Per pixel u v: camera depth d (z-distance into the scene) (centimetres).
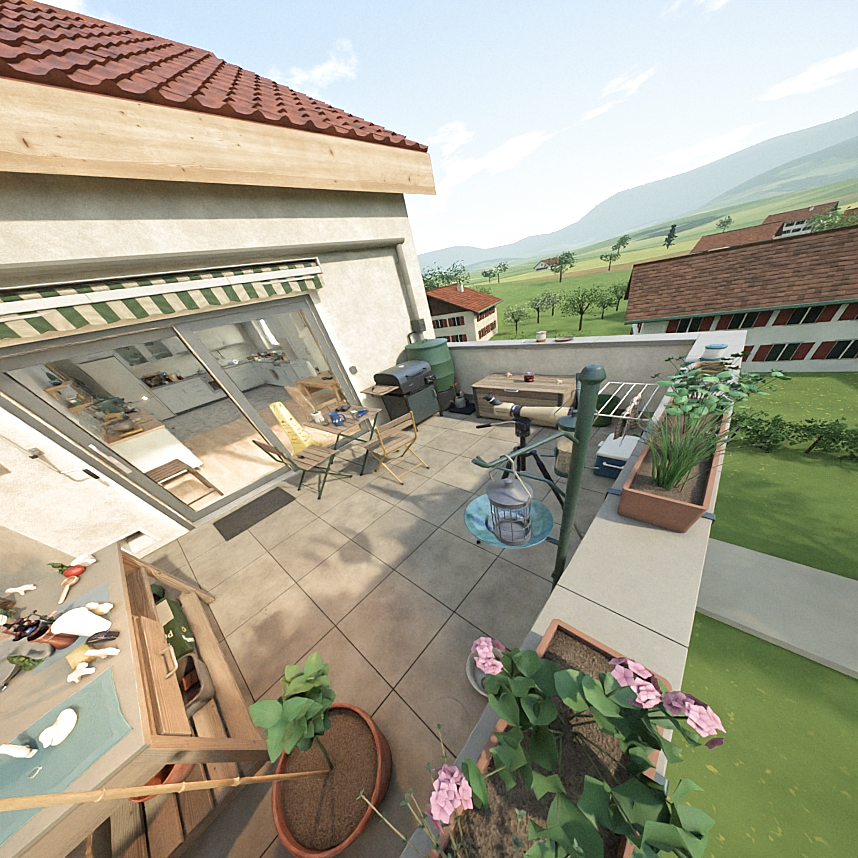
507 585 165.5
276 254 240.0
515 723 39.7
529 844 35.9
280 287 245.1
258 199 227.5
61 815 63.3
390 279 336.8
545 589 159.4
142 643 105.9
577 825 32.5
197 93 194.7
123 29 318.5
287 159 218.3
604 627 65.2
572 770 40.6
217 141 189.1
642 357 257.0
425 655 141.9
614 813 33.4
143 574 152.3
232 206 217.8
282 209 240.7
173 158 178.0
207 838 103.5
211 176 192.3
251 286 230.5
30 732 78.5
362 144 252.4
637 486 85.3
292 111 241.7
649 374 262.6
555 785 34.1
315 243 254.5
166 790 52.4
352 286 306.2
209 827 105.7
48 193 161.1
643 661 58.7
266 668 150.3
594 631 64.9
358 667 142.7
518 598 157.8
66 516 207.3
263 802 108.7
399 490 263.6
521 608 152.9
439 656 140.4
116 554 140.9
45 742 71.9
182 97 176.8
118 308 183.7
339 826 85.5
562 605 71.0
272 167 213.5
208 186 205.3
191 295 206.5
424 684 131.6
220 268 215.8
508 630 144.8
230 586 202.3
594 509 202.3
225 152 193.4
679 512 76.9
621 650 60.9
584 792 32.9
